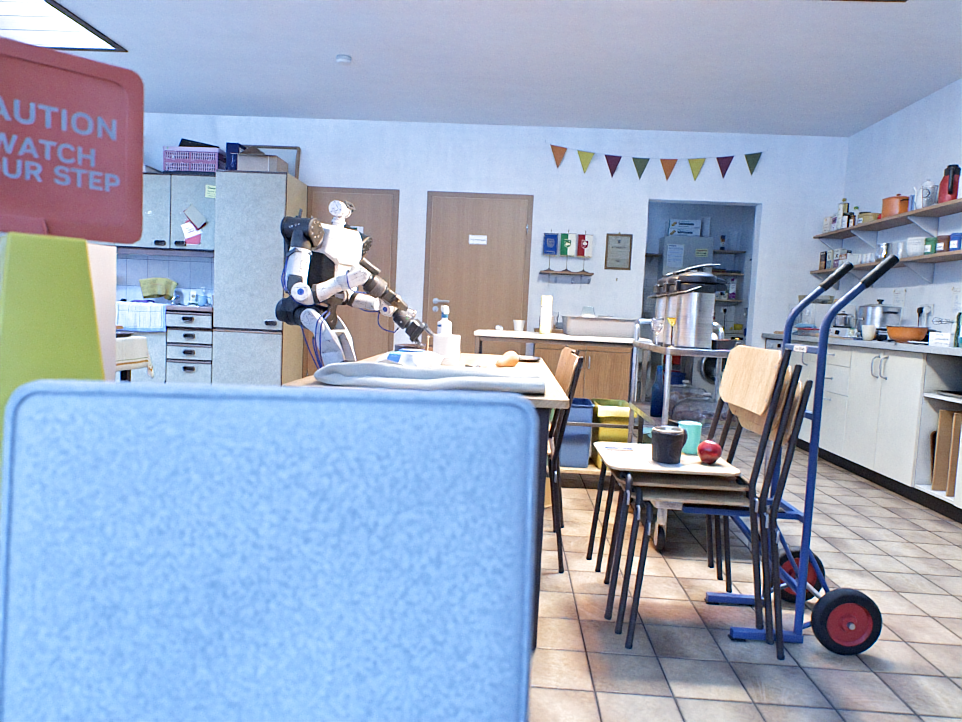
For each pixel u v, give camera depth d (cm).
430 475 55.4
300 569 54.1
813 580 232.6
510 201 597.6
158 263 620.0
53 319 88.9
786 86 466.9
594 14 370.1
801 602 202.1
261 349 562.6
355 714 54.3
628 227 597.4
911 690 180.2
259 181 552.7
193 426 52.8
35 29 454.8
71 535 50.9
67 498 51.0
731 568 263.8
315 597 54.4
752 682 180.4
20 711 50.7
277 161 565.1
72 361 90.3
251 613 53.5
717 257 853.9
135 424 52.2
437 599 55.7
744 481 195.7
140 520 51.6
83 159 94.4
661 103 516.1
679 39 397.6
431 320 608.7
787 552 227.7
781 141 585.7
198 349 565.3
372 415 55.1
